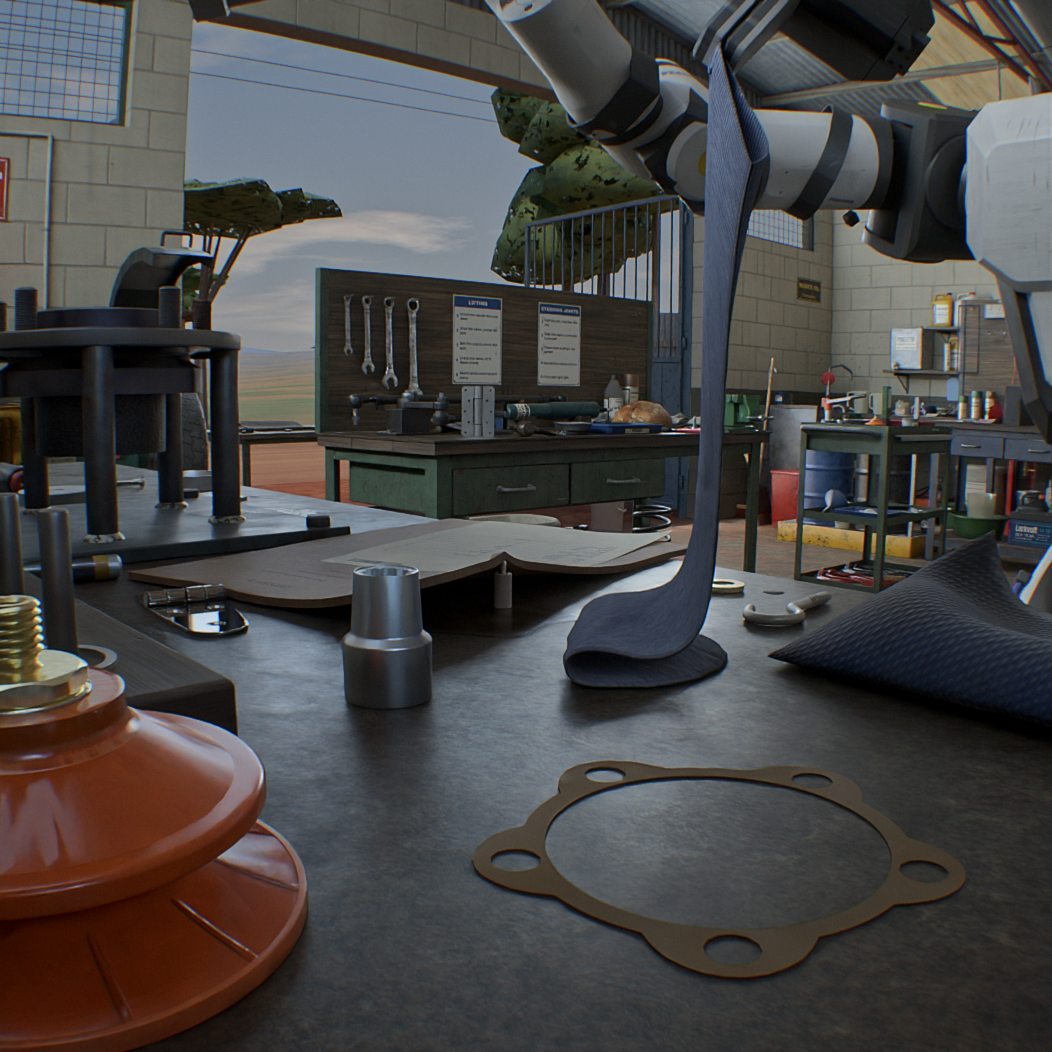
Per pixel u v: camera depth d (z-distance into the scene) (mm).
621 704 323
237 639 399
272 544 634
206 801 167
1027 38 5745
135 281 4149
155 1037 139
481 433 2685
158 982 146
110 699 170
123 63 4232
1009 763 262
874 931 177
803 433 4276
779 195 796
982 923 177
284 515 727
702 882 200
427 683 323
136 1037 136
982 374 5872
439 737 290
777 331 7956
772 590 513
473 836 223
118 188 4259
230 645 389
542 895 195
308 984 160
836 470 6368
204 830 157
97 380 574
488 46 5609
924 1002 152
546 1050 144
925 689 310
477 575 471
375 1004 155
